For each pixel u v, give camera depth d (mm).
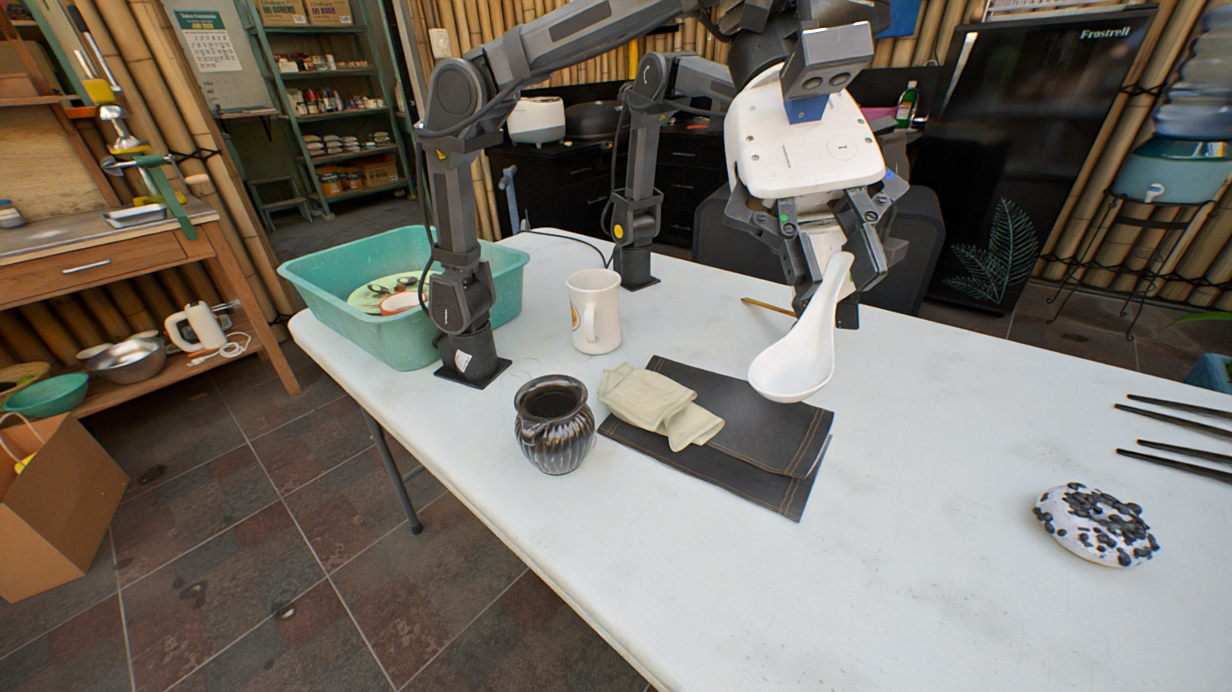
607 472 527
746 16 356
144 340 1692
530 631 1070
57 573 1226
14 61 3068
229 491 1499
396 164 5108
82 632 1129
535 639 1054
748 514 468
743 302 871
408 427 616
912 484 488
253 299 1716
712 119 2686
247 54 3909
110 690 1015
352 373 738
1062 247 2310
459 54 2498
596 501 493
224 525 1382
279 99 4166
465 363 676
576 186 2604
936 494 476
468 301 626
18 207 1532
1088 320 2086
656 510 479
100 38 1573
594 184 2706
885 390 624
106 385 1606
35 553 1182
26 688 1028
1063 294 2308
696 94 660
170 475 1577
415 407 652
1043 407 578
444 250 585
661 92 692
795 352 315
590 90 3209
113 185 1710
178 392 2014
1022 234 1920
